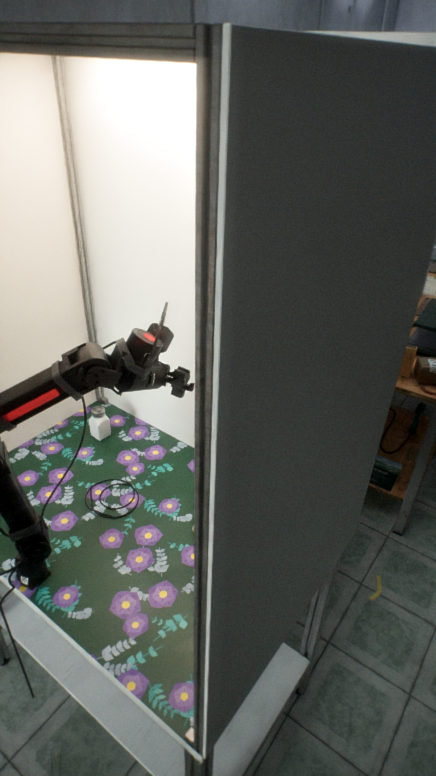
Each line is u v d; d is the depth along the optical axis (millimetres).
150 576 1116
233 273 370
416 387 1850
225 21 5663
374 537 2207
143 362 889
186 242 1154
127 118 1100
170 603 1063
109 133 1150
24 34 374
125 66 1044
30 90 1119
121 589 1087
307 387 585
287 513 704
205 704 725
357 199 506
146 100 1050
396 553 2140
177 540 1201
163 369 987
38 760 1475
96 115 1150
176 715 884
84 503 1288
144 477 1374
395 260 687
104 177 1221
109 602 1060
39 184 1219
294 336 502
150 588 1091
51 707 1594
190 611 1050
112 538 1199
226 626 664
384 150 517
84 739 1523
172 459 1439
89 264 1403
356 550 2145
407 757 1514
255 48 301
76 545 1179
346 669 1726
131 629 1013
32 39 375
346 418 777
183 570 1132
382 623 1871
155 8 4841
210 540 523
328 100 391
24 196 1198
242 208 349
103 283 1402
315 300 512
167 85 1004
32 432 1487
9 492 930
